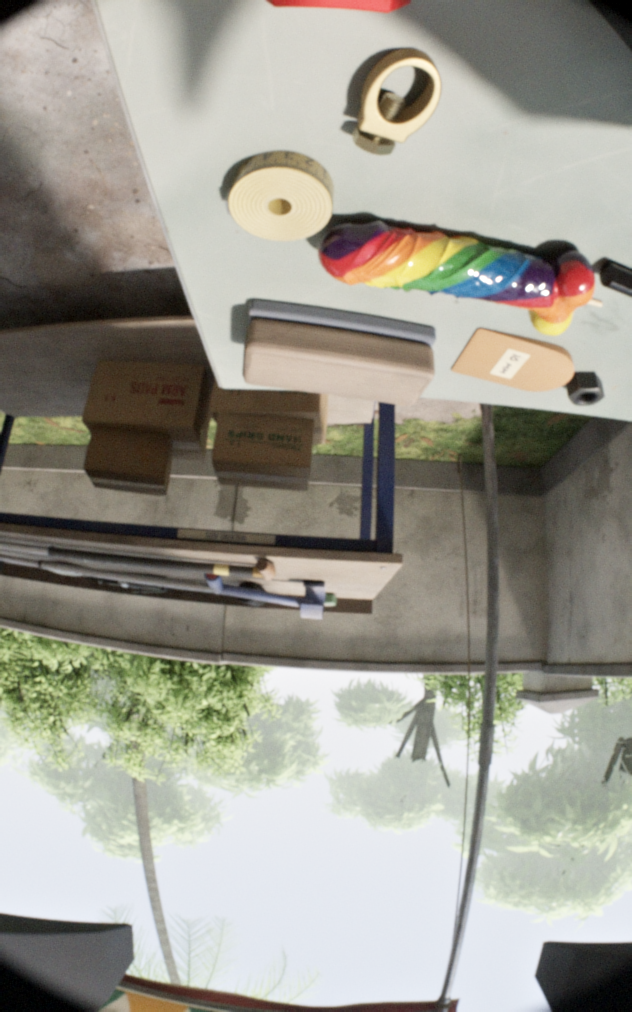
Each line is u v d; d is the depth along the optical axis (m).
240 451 1.316
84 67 0.641
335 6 0.093
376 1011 1.162
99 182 0.968
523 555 2.427
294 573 1.151
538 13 0.108
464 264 0.234
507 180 0.200
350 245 0.230
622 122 0.147
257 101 0.169
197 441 1.445
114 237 1.164
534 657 2.271
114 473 1.352
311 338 0.310
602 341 0.314
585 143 0.166
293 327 0.310
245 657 2.284
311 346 0.308
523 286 0.239
